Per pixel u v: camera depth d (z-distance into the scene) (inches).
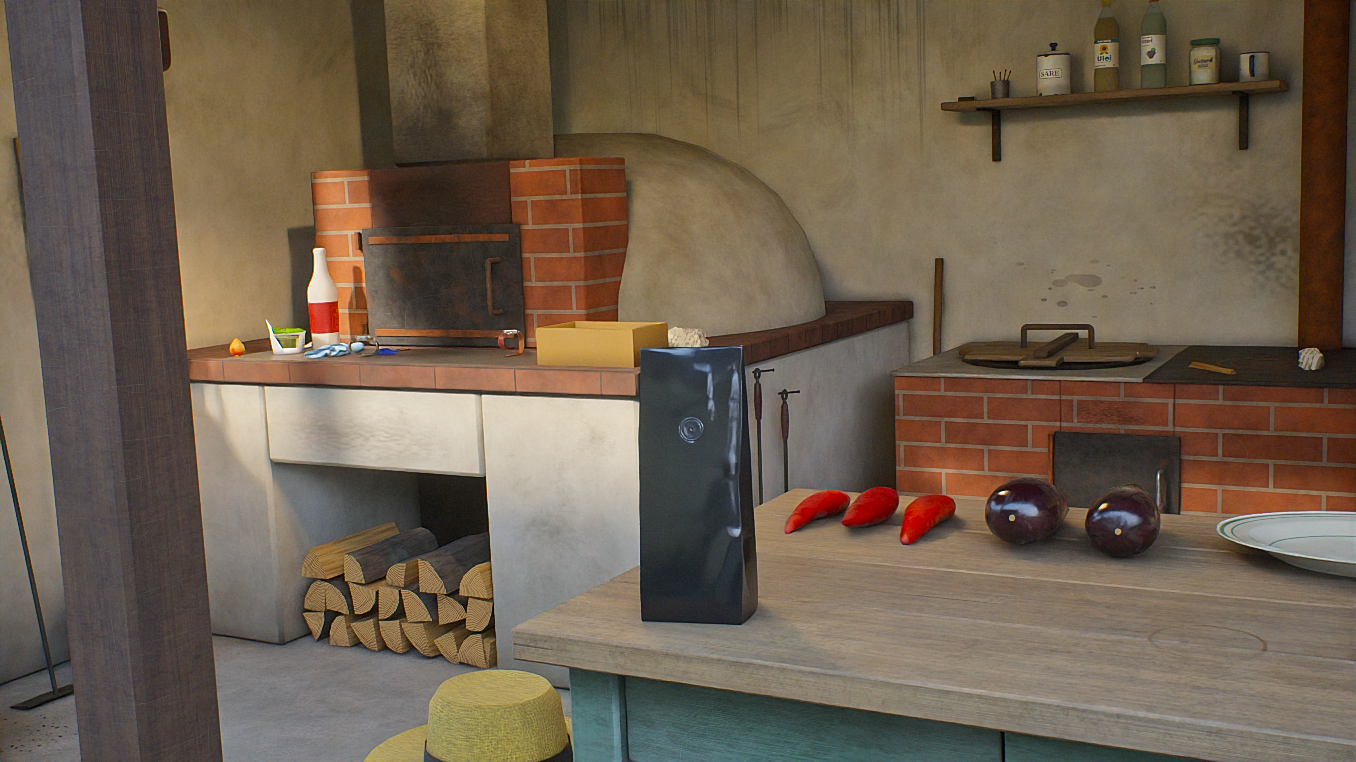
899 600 58.70
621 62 207.63
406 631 147.88
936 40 184.89
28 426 146.01
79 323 56.39
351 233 158.58
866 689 49.88
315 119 181.57
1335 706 45.21
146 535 57.82
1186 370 152.35
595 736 57.75
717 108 201.25
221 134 167.78
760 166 199.29
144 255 57.34
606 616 58.12
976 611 56.76
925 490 161.54
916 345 191.92
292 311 178.92
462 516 170.10
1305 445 141.62
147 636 58.01
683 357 56.88
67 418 57.52
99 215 55.40
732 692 55.05
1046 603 57.45
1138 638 52.73
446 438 138.56
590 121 211.50
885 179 190.79
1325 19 157.19
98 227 55.45
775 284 160.78
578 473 131.66
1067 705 46.49
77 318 56.41
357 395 143.27
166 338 58.44
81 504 57.83
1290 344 169.48
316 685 140.41
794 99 195.48
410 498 171.62
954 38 183.73
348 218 158.49
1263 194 168.64
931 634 54.09
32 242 57.07
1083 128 177.54
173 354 58.79
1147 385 148.17
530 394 133.29
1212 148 170.65
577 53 210.97
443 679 140.66
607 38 208.20
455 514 170.58
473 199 149.97
